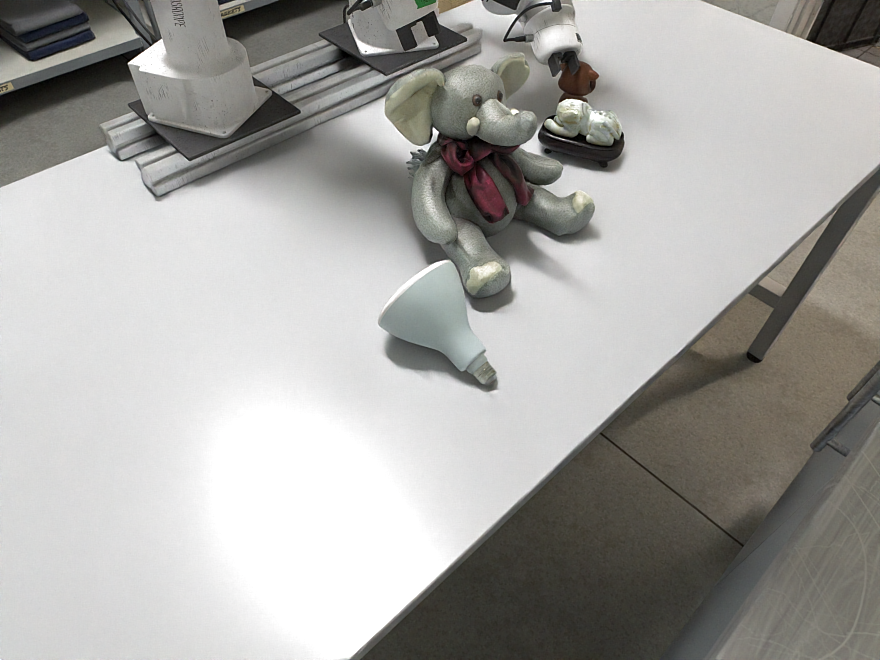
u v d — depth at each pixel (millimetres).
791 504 939
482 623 1186
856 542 374
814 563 365
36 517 561
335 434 620
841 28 2562
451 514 569
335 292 743
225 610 514
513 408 643
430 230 731
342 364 676
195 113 852
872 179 1168
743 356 1606
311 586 527
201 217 826
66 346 685
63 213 826
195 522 561
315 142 939
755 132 974
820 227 1934
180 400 643
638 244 805
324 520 564
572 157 925
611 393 657
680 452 1426
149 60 844
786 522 836
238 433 619
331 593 524
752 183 891
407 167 902
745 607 365
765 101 1033
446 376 668
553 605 1209
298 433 621
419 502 576
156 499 574
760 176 902
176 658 491
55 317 711
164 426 623
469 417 635
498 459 606
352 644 499
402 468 598
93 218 821
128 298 732
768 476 1391
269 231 810
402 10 667
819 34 2539
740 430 1466
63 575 530
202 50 813
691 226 830
